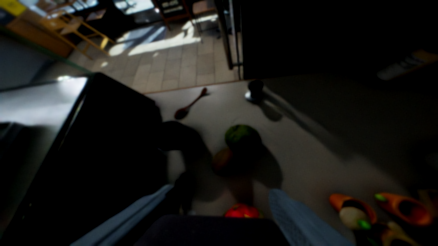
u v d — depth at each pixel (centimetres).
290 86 38.8
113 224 5.4
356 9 25.8
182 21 242.3
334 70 38.3
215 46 192.5
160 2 197.5
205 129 38.1
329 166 28.5
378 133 29.3
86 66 239.4
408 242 19.5
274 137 33.4
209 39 202.6
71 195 20.6
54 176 19.0
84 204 22.0
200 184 32.0
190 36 216.2
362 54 38.9
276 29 29.4
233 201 29.1
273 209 9.7
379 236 21.0
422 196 22.7
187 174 33.6
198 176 32.9
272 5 24.4
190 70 180.5
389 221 23.2
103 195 25.0
